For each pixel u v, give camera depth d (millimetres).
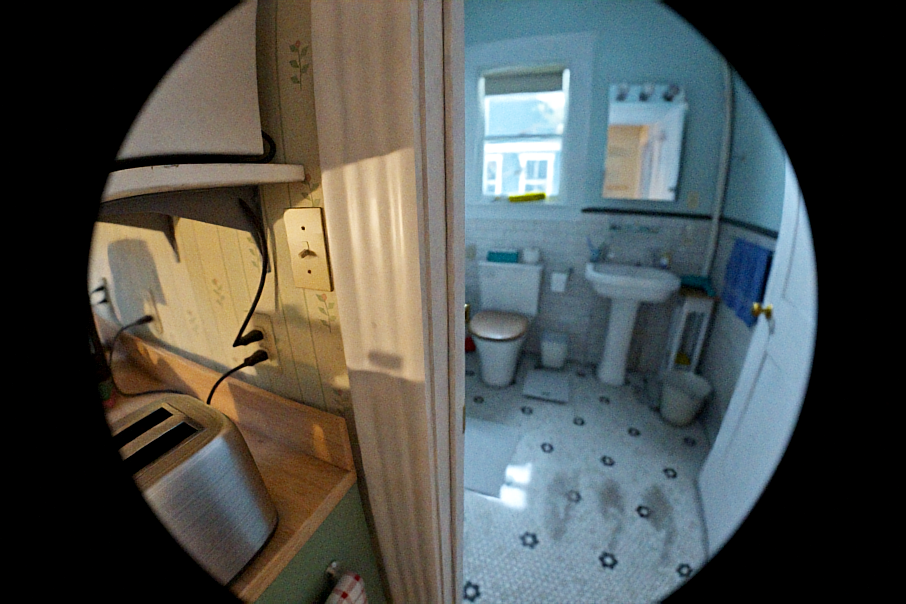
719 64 1555
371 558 583
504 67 2059
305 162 384
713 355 1787
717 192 1775
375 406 453
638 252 2119
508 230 2412
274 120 381
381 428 462
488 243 2501
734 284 1449
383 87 302
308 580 411
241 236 472
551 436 1761
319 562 435
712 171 1796
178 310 631
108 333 832
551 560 1113
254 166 319
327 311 450
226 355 603
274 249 452
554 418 1902
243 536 325
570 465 1559
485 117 2284
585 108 1950
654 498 1330
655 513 1257
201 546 270
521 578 1055
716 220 1816
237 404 571
